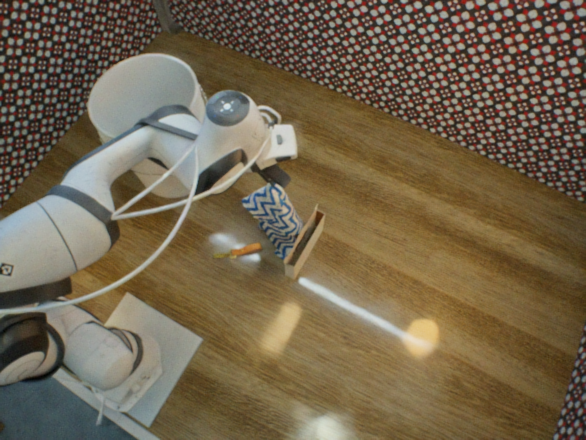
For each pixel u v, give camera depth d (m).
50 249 0.476
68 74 1.341
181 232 1.290
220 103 0.619
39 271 0.473
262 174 0.846
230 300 1.201
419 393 1.093
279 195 1.017
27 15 1.096
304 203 1.335
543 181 1.363
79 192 0.518
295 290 1.215
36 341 0.489
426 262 1.253
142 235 1.285
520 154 1.319
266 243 1.277
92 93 1.062
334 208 1.328
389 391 1.095
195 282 1.222
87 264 0.533
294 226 1.110
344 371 1.118
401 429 1.054
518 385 1.097
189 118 0.676
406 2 1.075
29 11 1.095
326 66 1.445
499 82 1.135
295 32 1.378
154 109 1.307
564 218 1.318
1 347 0.454
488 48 1.063
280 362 1.128
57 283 0.503
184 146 0.643
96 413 1.799
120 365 0.766
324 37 1.333
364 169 1.390
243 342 1.150
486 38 1.042
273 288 1.217
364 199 1.343
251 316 1.181
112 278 1.224
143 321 1.159
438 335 1.159
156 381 1.090
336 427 1.057
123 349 0.791
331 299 1.204
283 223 1.097
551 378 1.103
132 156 0.642
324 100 1.515
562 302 1.197
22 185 1.360
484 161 1.409
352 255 1.262
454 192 1.356
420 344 1.149
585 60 0.941
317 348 1.145
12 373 0.469
